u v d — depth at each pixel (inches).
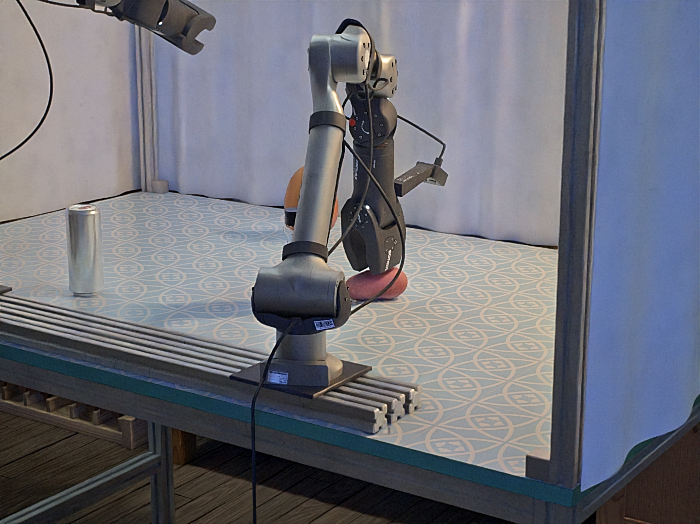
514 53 98.16
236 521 130.50
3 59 105.40
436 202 104.05
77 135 113.72
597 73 53.41
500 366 73.05
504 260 95.75
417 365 73.20
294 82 110.55
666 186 60.21
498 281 90.19
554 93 97.20
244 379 66.77
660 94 58.30
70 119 112.79
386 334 78.66
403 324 80.61
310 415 65.35
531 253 97.76
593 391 56.28
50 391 75.85
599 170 53.48
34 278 90.87
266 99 111.66
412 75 103.98
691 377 65.00
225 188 116.81
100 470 142.55
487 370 72.40
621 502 116.69
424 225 105.86
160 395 70.31
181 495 136.38
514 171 100.39
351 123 80.61
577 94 53.58
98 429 150.95
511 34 97.85
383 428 64.14
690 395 65.33
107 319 77.80
